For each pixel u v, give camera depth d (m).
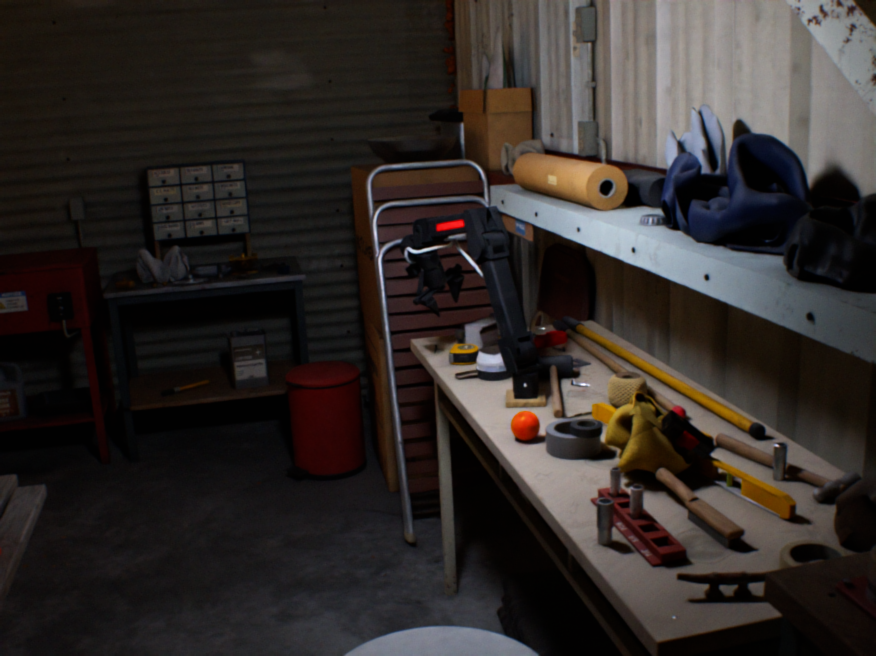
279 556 3.143
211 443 4.209
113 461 4.039
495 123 3.350
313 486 3.701
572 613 2.452
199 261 4.420
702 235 1.714
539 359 2.207
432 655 1.364
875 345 1.189
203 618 2.772
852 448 1.786
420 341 2.789
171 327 4.468
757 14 1.941
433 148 3.363
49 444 4.271
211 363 4.550
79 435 4.377
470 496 3.546
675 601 1.333
